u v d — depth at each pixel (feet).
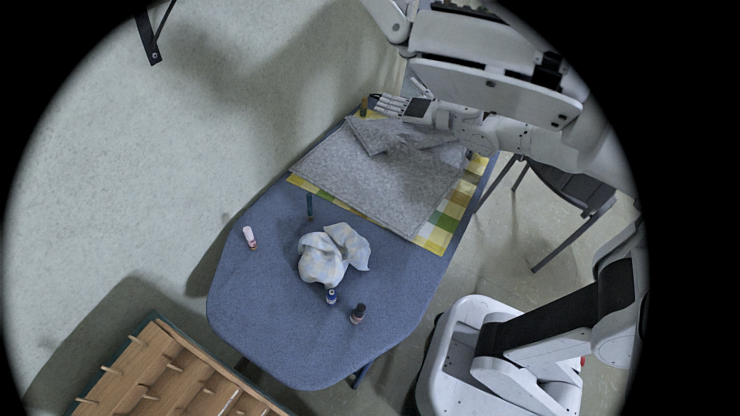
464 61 0.420
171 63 1.221
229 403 1.379
